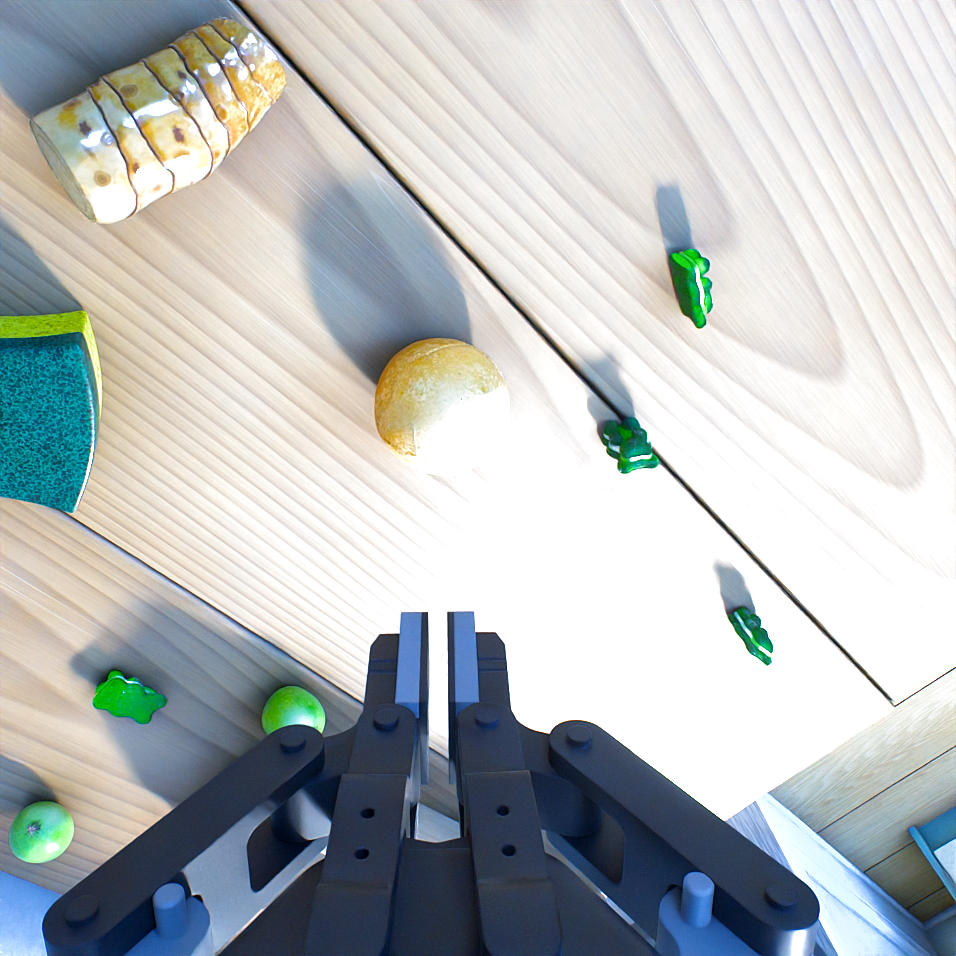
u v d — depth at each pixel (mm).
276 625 478
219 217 371
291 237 380
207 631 472
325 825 212
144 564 449
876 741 1914
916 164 414
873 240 429
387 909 164
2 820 510
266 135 359
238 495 436
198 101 320
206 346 397
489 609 499
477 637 250
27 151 348
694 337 437
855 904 1973
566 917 173
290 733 210
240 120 329
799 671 567
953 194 425
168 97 319
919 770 1984
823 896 1866
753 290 431
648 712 562
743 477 485
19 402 365
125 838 534
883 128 403
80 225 364
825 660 566
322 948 158
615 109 378
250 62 321
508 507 467
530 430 447
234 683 492
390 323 406
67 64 337
